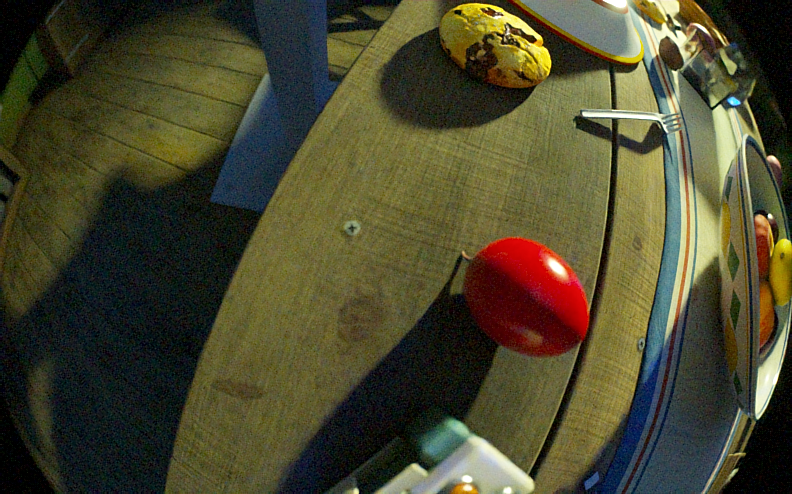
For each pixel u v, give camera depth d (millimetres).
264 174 969
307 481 147
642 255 200
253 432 151
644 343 184
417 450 122
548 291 128
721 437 168
